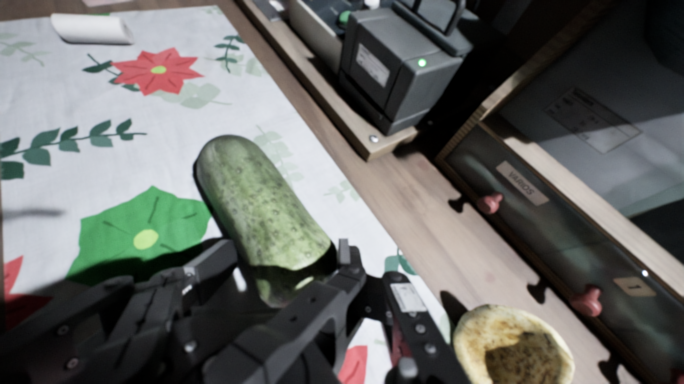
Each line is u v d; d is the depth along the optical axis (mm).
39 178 164
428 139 260
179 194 175
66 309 74
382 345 148
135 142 192
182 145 198
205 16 307
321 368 54
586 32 157
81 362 74
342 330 79
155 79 232
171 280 91
